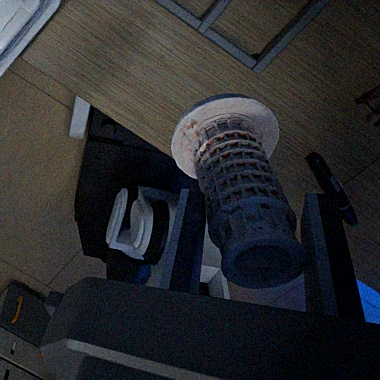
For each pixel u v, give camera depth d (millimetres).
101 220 1330
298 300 1557
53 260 1690
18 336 1533
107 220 1326
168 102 507
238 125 193
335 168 511
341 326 87
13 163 1475
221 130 191
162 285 123
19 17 419
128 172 1217
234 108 193
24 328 1566
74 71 509
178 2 447
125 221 1111
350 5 419
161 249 741
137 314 106
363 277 588
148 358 97
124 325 105
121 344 102
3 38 434
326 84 462
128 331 104
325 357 84
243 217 140
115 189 1257
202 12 448
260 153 169
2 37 434
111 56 491
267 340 90
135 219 826
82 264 1671
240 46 459
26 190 1527
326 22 431
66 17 478
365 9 418
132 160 1194
